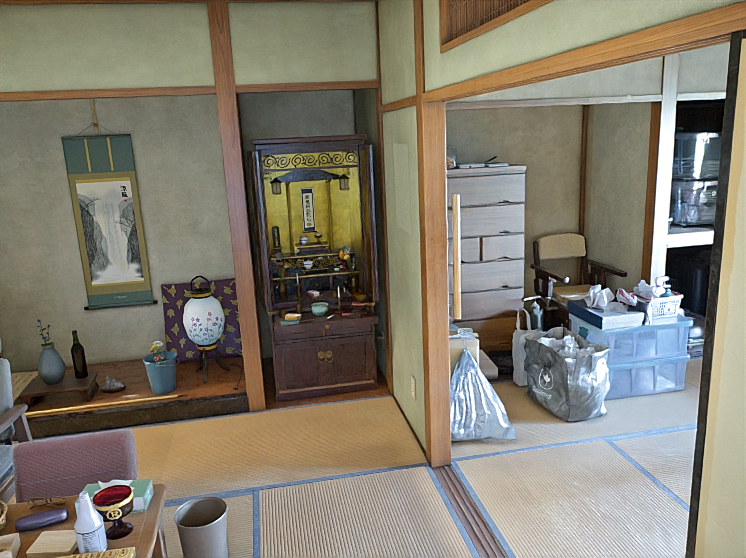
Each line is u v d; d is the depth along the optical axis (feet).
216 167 15.142
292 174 13.977
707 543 3.899
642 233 14.654
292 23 11.715
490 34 6.593
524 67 5.763
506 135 16.366
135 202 14.865
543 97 12.985
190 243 15.436
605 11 4.473
